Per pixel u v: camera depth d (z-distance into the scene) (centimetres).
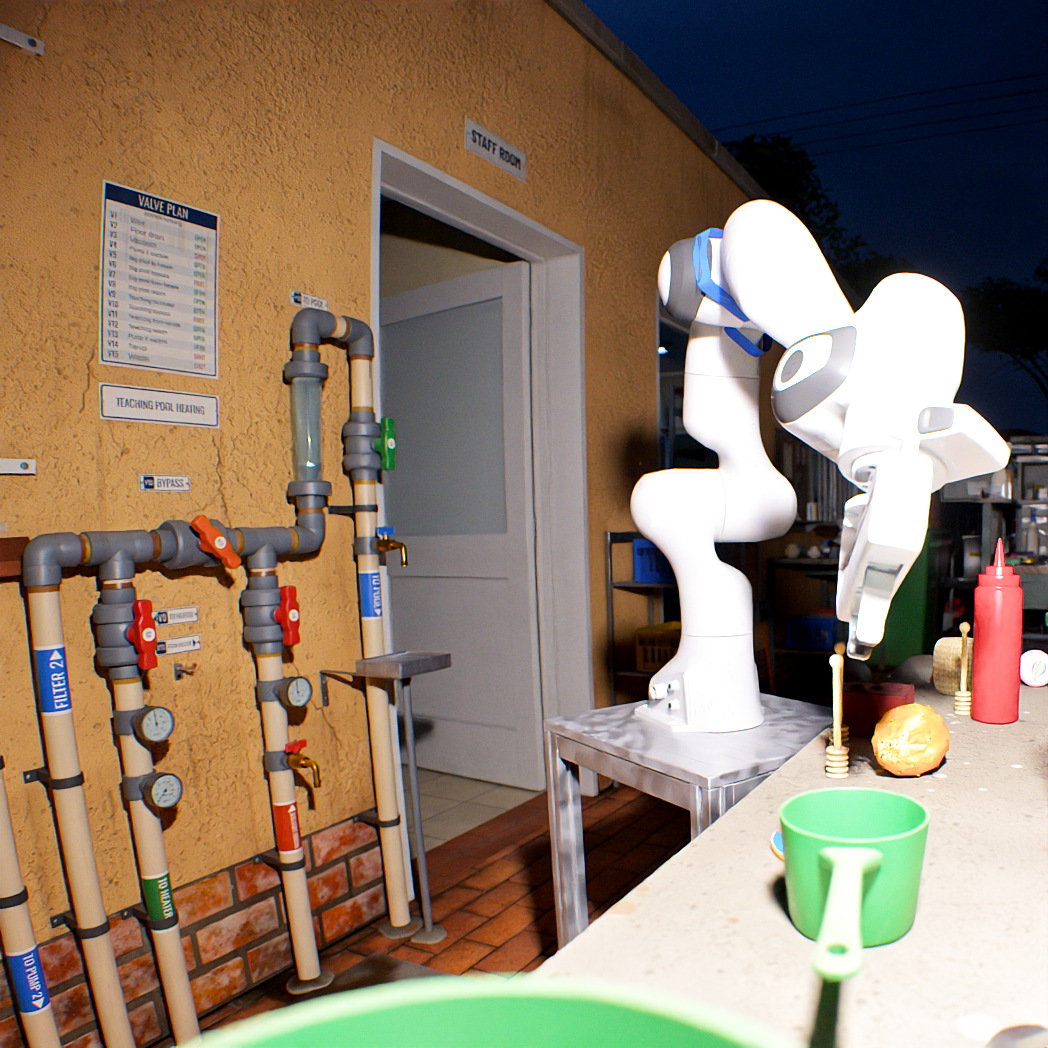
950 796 64.6
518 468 290.8
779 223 81.7
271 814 169.8
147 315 136.0
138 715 125.8
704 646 116.0
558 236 263.3
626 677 322.4
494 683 310.8
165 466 143.1
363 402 177.5
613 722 122.1
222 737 158.0
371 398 179.3
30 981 109.8
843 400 64.0
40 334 117.5
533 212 249.3
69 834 118.2
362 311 187.8
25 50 106.1
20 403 115.7
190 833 150.6
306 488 162.9
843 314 81.5
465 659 316.4
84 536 120.3
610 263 295.8
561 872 125.0
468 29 211.1
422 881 190.2
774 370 472.4
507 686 307.9
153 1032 140.5
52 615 114.9
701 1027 14.2
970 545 683.8
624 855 247.1
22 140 109.2
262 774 167.6
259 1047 13.1
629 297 310.7
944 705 98.3
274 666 158.1
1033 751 77.3
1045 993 36.2
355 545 181.6
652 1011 14.6
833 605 550.5
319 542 167.6
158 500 142.3
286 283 166.0
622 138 297.2
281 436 168.8
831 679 437.7
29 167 111.1
